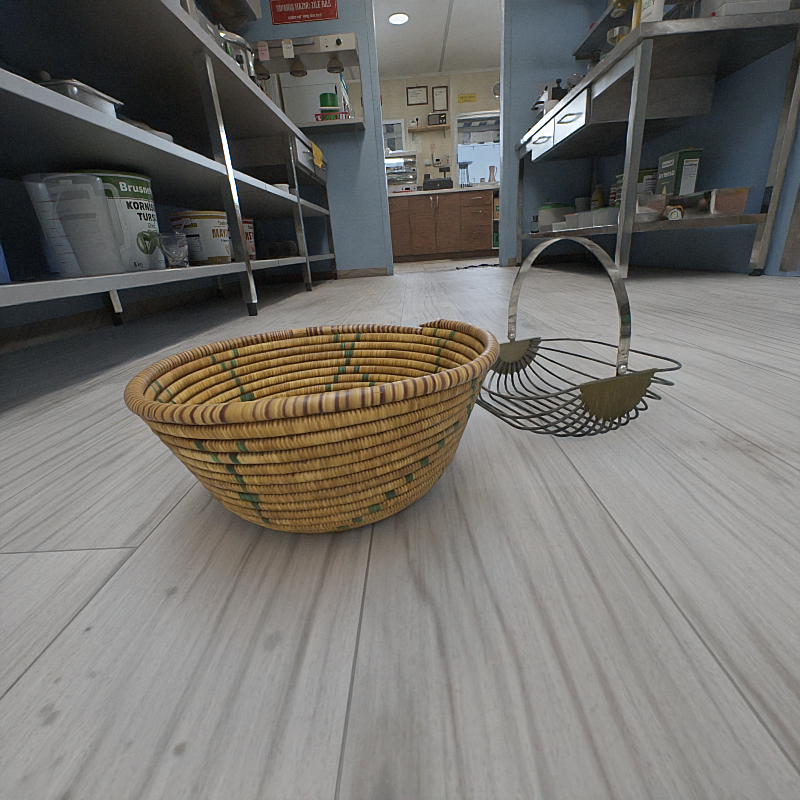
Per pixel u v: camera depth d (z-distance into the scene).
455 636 0.232
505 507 0.340
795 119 1.461
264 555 0.306
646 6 1.402
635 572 0.266
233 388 0.412
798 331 0.804
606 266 0.396
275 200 2.128
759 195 1.677
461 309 1.371
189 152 1.167
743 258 1.780
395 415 0.237
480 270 3.158
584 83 1.802
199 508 0.370
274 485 0.247
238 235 1.475
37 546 0.334
